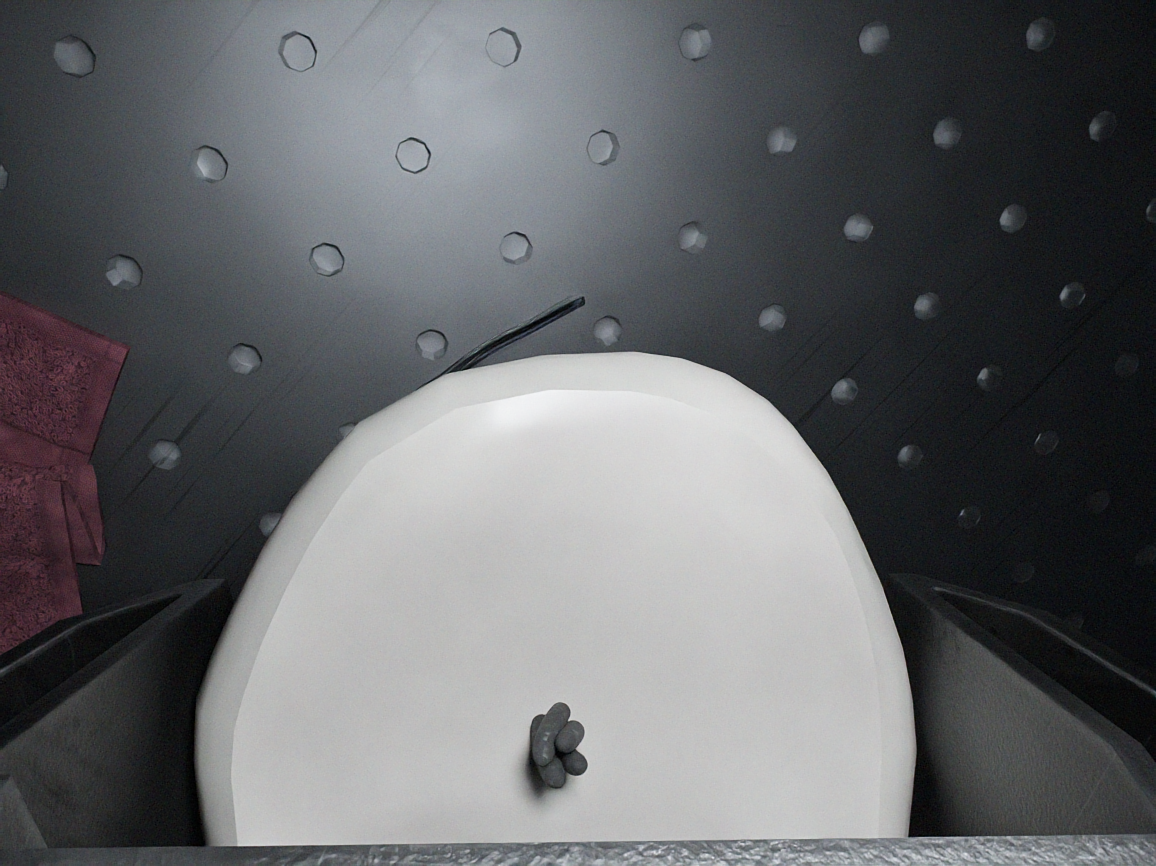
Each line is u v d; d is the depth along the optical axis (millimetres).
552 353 352
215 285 319
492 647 83
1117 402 413
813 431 388
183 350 325
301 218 316
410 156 326
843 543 79
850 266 362
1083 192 370
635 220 339
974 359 390
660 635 81
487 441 74
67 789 64
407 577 78
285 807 77
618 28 313
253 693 77
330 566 77
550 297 343
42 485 309
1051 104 353
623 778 82
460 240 329
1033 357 395
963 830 77
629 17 312
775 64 327
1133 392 412
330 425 345
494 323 343
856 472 400
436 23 301
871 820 80
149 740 76
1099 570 449
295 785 78
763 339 367
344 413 345
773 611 79
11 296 306
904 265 367
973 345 387
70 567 331
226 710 77
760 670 81
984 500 419
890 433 395
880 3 327
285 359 333
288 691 77
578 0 307
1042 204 369
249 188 309
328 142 308
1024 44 342
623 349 357
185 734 84
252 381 334
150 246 310
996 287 379
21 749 59
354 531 76
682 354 363
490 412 75
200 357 327
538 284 341
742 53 324
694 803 81
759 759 82
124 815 72
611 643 82
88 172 298
